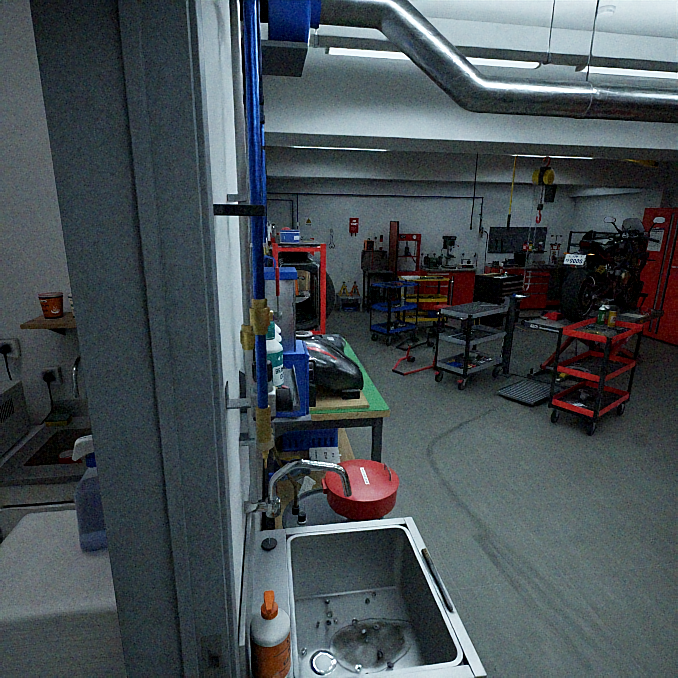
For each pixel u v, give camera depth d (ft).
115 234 1.710
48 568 2.911
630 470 11.096
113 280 1.752
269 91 9.535
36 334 6.777
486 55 7.955
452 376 17.514
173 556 2.072
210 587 2.189
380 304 22.268
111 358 1.829
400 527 4.723
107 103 1.594
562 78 10.399
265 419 2.423
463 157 21.439
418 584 4.282
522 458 11.579
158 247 1.713
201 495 2.052
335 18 4.918
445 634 3.621
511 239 31.089
